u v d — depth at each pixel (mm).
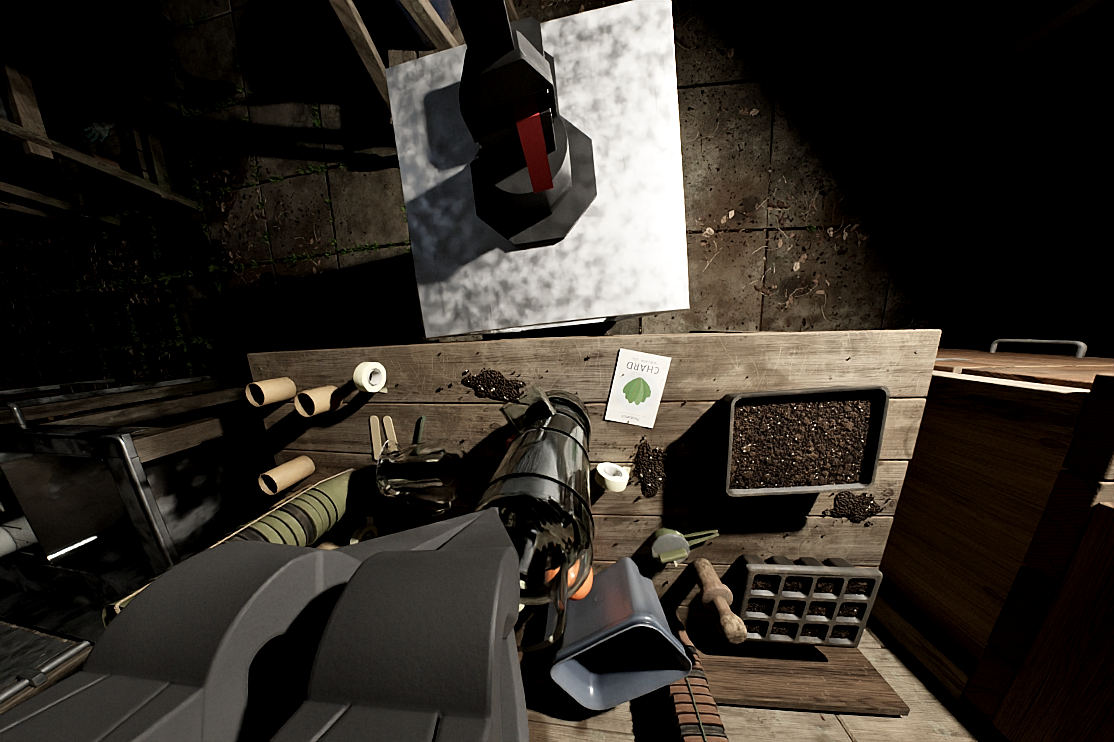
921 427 465
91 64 951
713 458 420
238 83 1146
